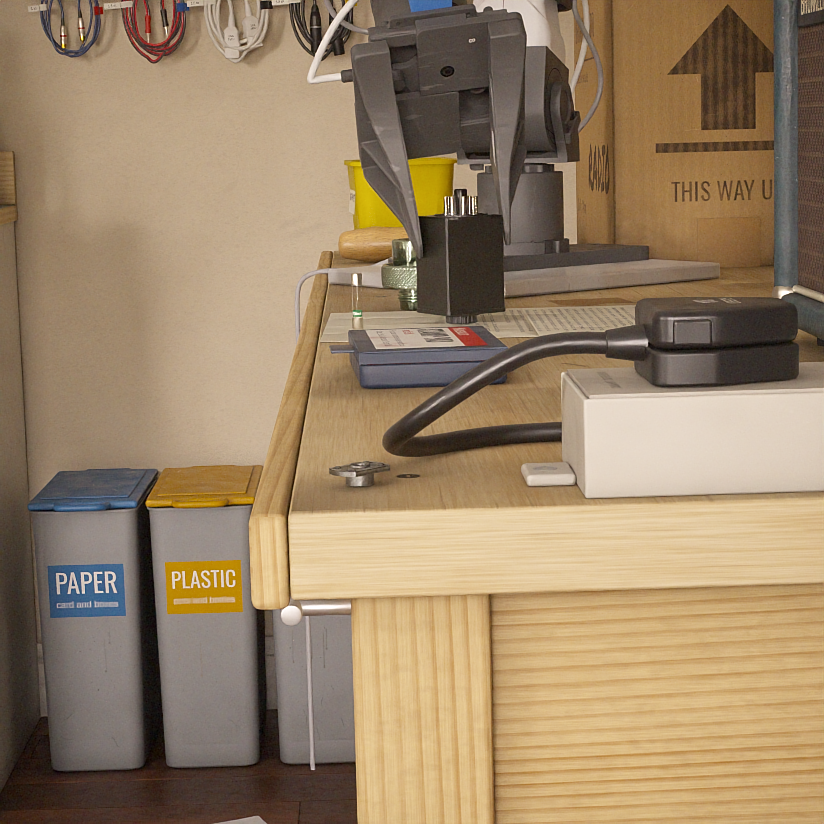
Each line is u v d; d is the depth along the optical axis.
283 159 3.424
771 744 0.652
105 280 3.444
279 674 3.207
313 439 0.748
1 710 3.156
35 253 3.435
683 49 1.524
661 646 0.646
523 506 0.607
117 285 3.446
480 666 0.633
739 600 0.645
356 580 0.608
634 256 1.480
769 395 0.612
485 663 0.633
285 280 3.453
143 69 3.396
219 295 3.453
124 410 3.477
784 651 0.647
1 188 3.397
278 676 3.209
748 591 0.644
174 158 3.418
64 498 3.175
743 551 0.610
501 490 0.634
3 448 3.244
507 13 1.128
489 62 1.142
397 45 1.137
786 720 0.651
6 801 3.088
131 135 3.411
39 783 3.172
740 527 0.609
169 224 3.434
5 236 3.320
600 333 0.642
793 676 0.649
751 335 0.625
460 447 0.710
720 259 1.546
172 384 3.473
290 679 3.202
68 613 3.176
